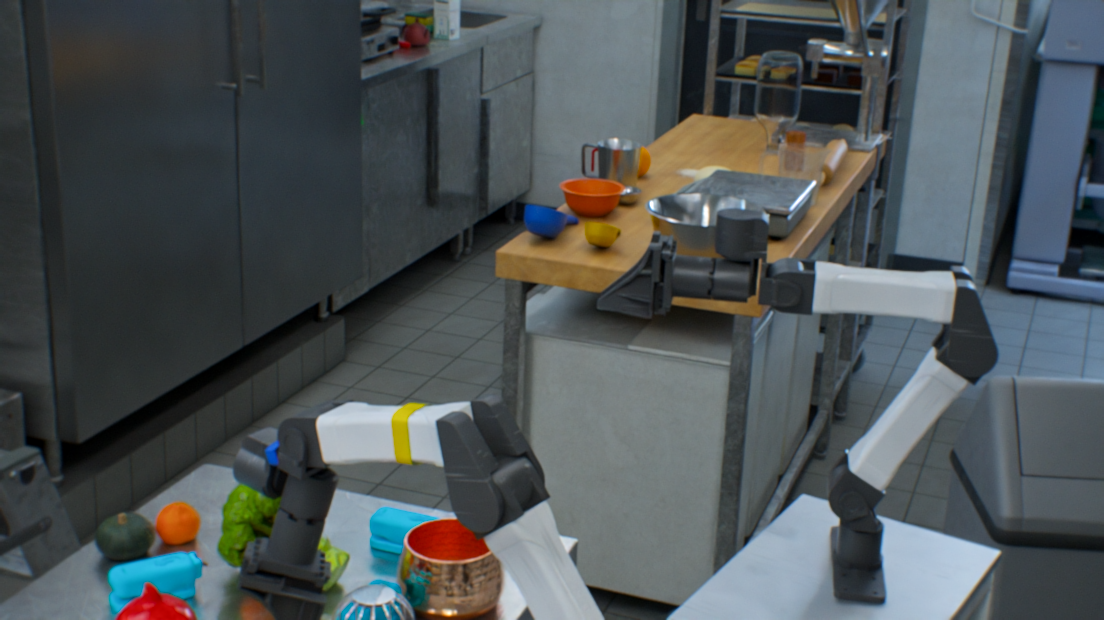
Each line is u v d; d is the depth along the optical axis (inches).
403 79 214.00
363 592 69.09
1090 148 280.15
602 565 141.40
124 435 164.89
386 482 170.27
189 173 158.25
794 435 170.25
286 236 179.02
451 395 194.62
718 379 131.50
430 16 242.52
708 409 132.71
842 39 246.00
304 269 184.32
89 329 146.42
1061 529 110.65
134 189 149.80
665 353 132.22
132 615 70.34
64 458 159.09
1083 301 241.94
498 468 63.60
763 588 83.61
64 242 141.32
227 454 175.46
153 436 164.93
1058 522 110.48
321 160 184.36
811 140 175.78
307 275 185.25
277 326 198.24
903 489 174.71
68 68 138.20
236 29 158.89
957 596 83.95
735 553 134.67
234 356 187.70
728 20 251.35
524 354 136.10
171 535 81.51
